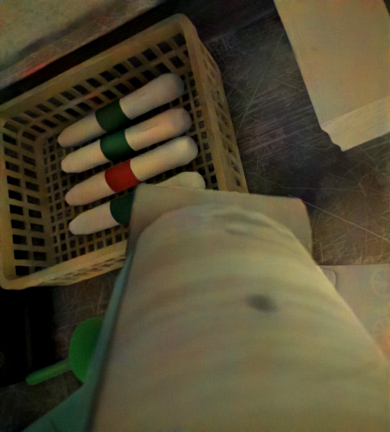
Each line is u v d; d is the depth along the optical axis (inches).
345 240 23.37
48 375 26.82
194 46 24.33
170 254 1.98
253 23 27.41
